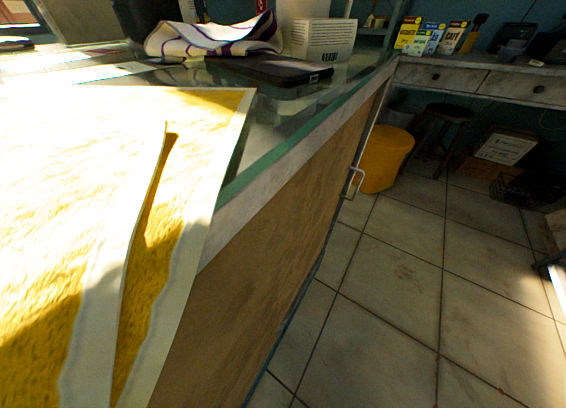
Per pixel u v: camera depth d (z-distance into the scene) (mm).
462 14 1309
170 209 62
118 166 76
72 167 75
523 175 1621
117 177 71
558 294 879
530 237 1188
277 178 110
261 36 255
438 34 1101
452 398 697
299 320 872
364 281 996
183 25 227
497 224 1259
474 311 898
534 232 1214
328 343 812
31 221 56
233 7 1827
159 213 61
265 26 240
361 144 429
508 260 1079
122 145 87
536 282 993
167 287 52
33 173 72
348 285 982
